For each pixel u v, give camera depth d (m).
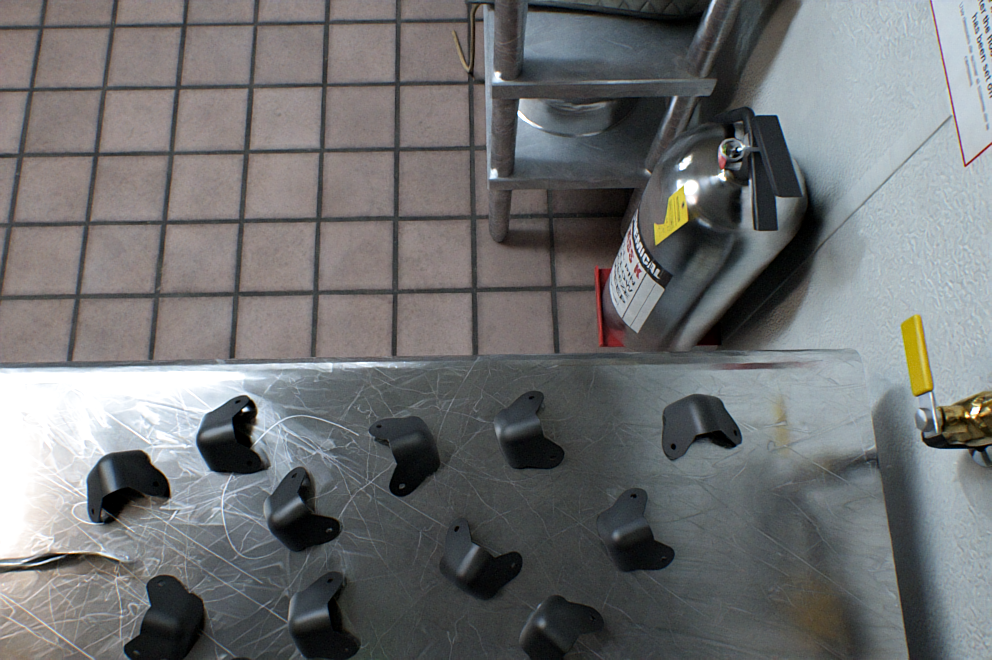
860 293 0.819
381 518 0.659
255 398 0.687
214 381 0.692
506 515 0.659
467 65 1.838
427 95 1.817
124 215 1.738
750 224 0.865
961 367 0.651
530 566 0.647
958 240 0.652
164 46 1.857
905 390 0.736
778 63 1.027
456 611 0.638
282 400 0.687
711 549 0.650
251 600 0.641
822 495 0.662
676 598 0.640
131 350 1.653
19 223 1.736
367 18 1.875
